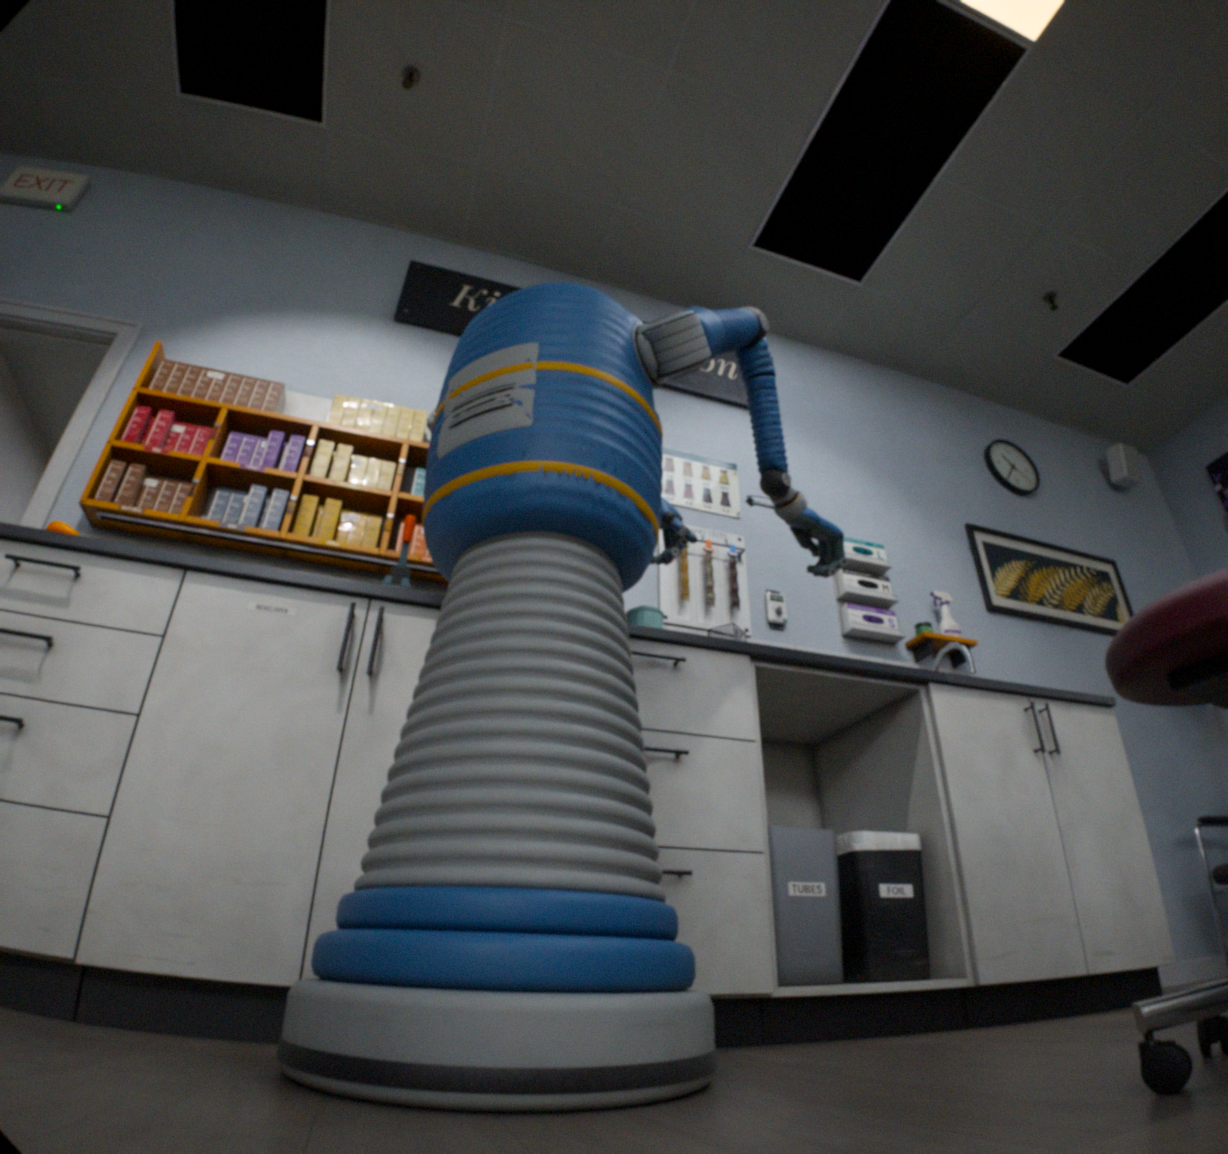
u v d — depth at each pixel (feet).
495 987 2.571
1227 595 2.317
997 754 6.453
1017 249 10.168
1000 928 5.607
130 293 8.069
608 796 3.324
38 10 6.714
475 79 8.216
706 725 5.620
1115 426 13.476
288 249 9.194
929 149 8.876
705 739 5.560
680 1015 2.784
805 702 6.911
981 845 5.928
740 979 4.780
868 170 9.184
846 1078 3.128
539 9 7.523
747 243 10.262
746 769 5.553
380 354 8.857
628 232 10.128
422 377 8.900
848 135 8.771
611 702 3.607
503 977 2.575
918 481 11.138
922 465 11.365
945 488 11.286
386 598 5.215
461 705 3.397
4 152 8.390
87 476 6.892
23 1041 2.486
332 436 7.721
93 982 3.717
